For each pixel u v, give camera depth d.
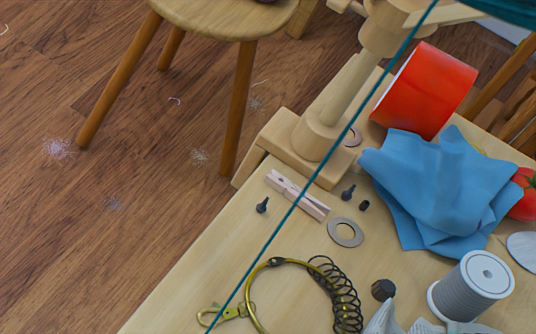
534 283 0.842
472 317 0.788
